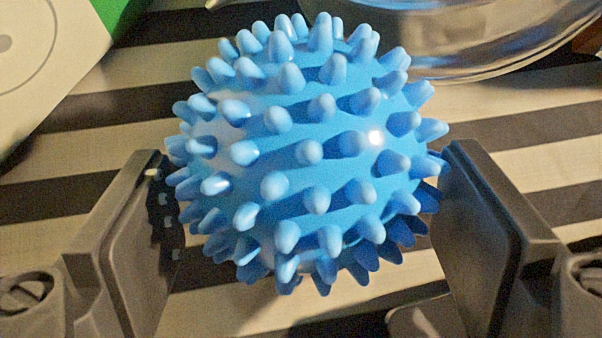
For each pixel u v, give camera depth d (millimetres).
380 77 87
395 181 85
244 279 94
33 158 139
